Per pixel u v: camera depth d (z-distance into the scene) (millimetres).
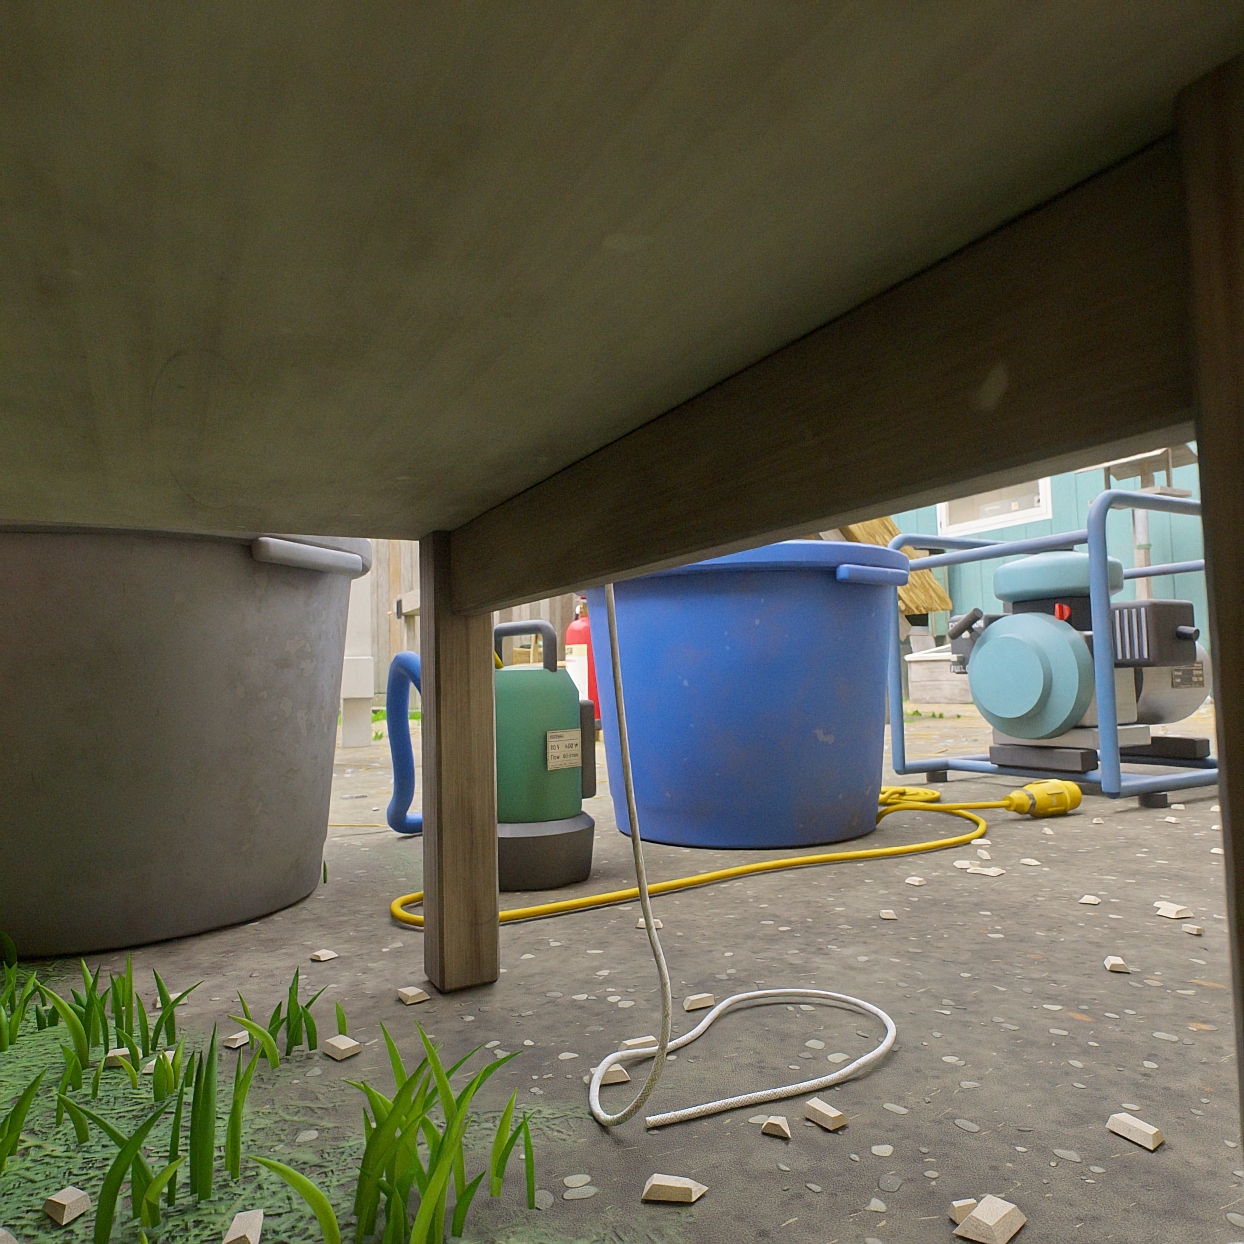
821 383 265
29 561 667
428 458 410
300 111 161
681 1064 471
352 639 2319
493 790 608
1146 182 177
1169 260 173
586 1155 383
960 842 1037
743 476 300
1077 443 191
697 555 341
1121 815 1227
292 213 196
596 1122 412
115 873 694
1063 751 1432
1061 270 194
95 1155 394
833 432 260
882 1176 361
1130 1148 377
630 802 444
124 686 693
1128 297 181
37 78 151
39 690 672
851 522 276
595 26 142
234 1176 370
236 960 673
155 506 500
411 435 372
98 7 136
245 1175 374
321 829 878
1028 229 202
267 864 787
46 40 142
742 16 141
